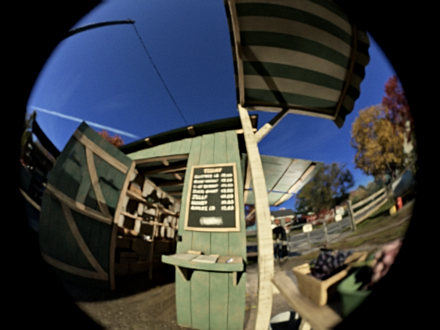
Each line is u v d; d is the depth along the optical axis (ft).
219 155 4.420
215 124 5.050
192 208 3.396
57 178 1.473
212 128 5.162
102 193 3.287
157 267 6.407
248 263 9.996
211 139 4.969
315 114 2.405
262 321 0.477
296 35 0.963
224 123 5.047
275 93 2.308
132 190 5.156
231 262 1.877
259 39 1.335
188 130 5.011
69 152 2.082
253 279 5.526
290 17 0.679
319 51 1.019
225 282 2.107
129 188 5.022
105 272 1.899
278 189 6.613
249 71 2.038
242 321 1.200
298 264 6.313
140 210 6.569
